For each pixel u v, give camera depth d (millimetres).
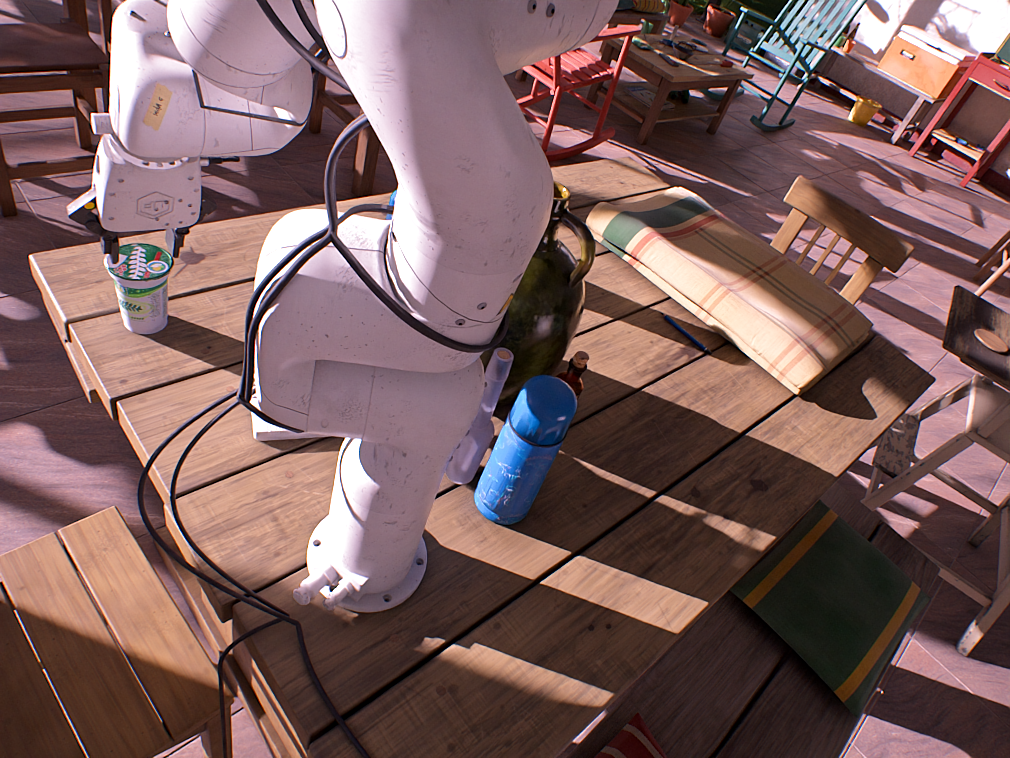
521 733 624
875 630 1151
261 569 667
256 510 712
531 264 777
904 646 1809
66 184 2209
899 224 4282
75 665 833
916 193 4898
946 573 1805
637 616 751
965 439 1676
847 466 1055
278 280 380
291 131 559
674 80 3635
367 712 599
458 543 754
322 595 666
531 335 793
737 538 878
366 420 488
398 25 250
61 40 1985
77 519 1419
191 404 786
